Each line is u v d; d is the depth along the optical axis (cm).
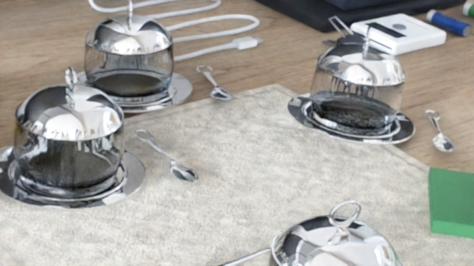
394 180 71.9
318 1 104.2
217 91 82.6
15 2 99.5
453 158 77.1
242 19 101.2
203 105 80.4
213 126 77.3
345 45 78.6
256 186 69.1
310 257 51.3
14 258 58.8
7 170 67.3
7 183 65.8
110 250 60.4
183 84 83.6
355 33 96.8
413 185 71.5
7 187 65.3
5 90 80.6
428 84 90.2
